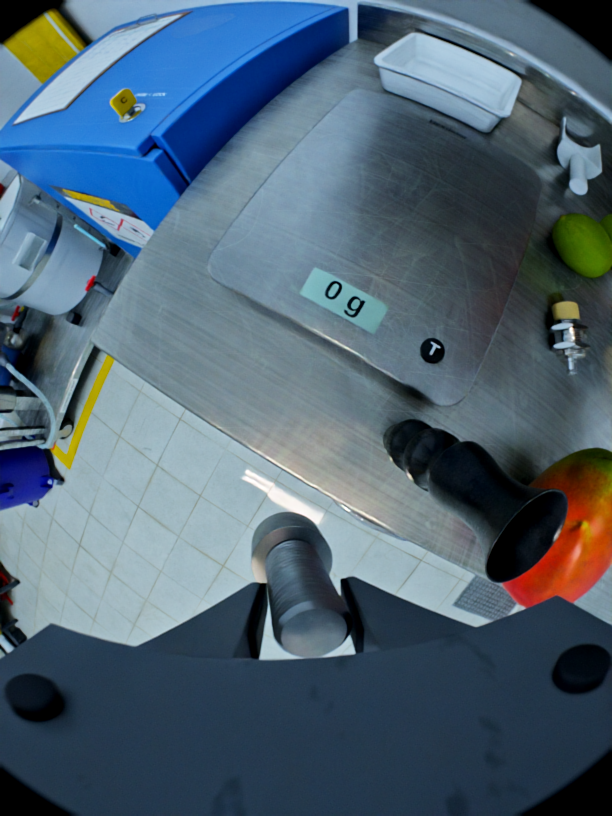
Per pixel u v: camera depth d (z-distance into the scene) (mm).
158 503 1162
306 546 107
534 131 222
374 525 334
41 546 1239
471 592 1032
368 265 218
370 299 218
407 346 215
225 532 1133
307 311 222
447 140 211
